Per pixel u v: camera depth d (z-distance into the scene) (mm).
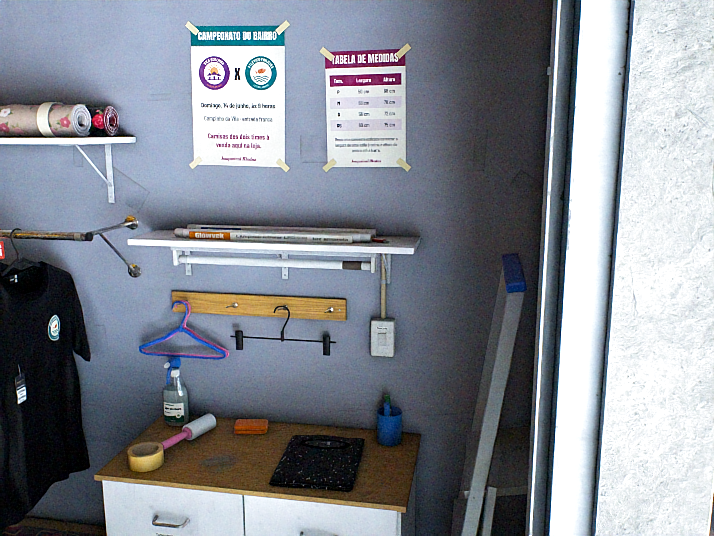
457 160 1979
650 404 934
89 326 2319
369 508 1757
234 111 2077
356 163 2036
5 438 1899
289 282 2150
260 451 2038
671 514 958
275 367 2216
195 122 2108
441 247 2037
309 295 2146
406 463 1963
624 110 883
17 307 1939
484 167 1968
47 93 2186
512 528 2164
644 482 956
